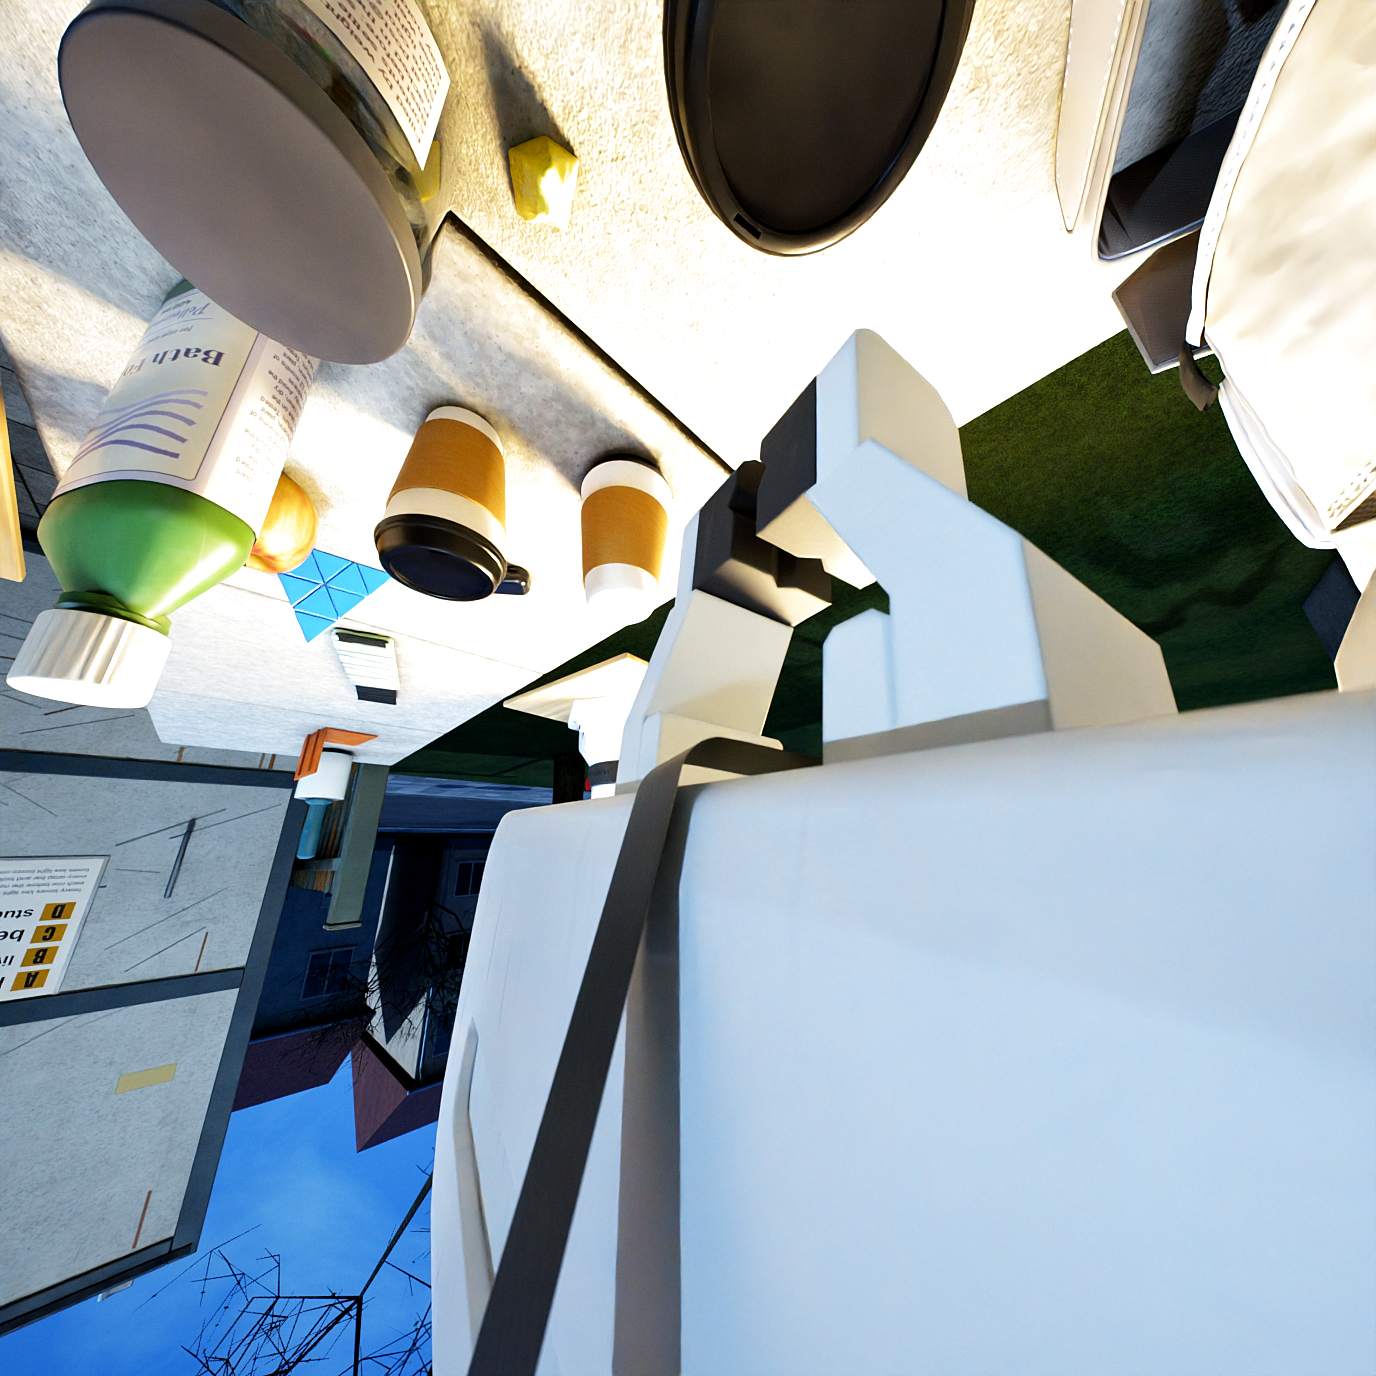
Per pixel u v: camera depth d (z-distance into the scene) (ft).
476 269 0.670
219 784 5.238
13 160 0.553
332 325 0.452
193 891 4.903
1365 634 0.195
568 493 1.086
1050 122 0.552
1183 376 0.564
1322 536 0.448
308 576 1.236
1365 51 0.329
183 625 1.605
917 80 0.310
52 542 0.525
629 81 0.512
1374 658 0.193
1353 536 0.411
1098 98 0.459
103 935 4.420
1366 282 0.359
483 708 2.577
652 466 0.992
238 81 0.311
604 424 0.916
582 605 1.567
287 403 0.652
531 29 0.478
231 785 5.314
